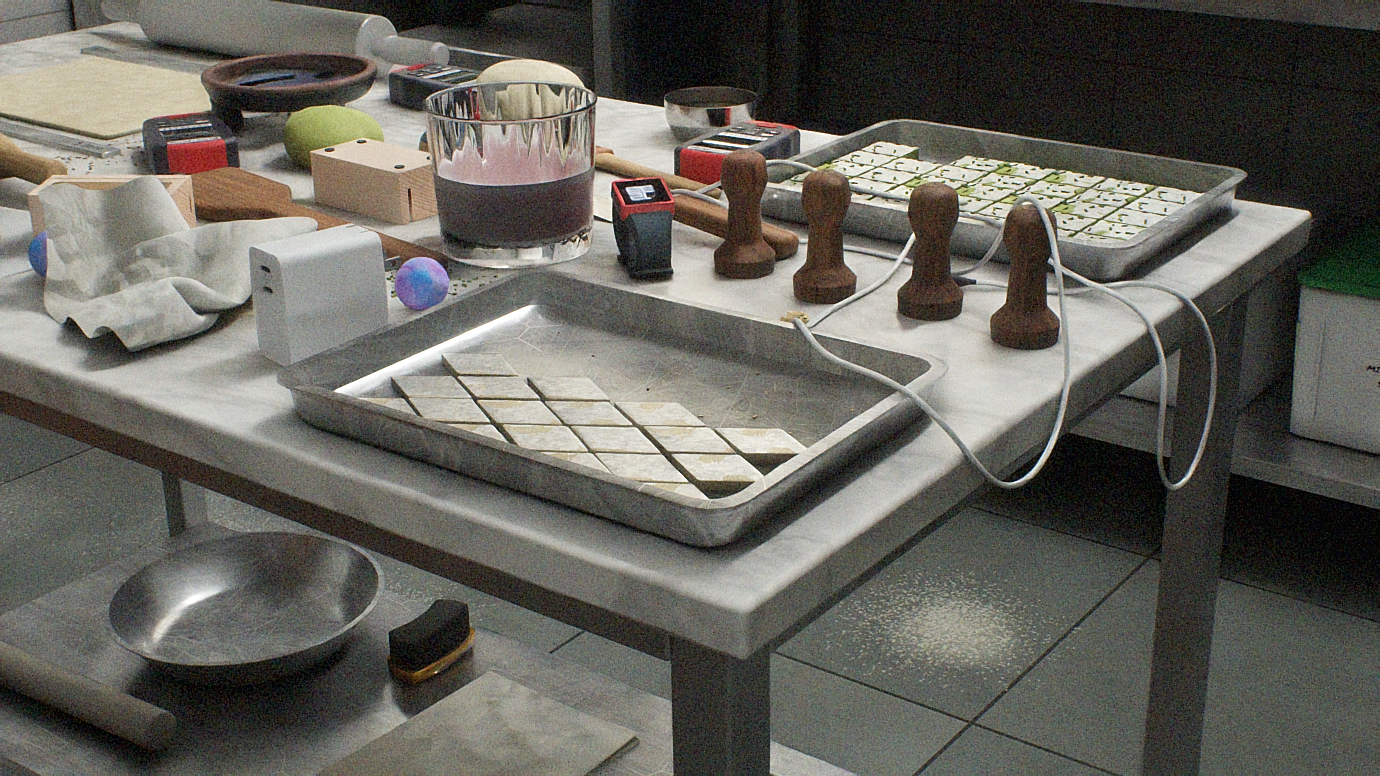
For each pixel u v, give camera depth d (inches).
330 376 41.76
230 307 46.61
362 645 81.43
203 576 85.44
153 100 69.93
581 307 46.45
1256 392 105.56
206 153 60.10
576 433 39.26
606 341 45.11
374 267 44.72
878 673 94.90
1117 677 94.18
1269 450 99.25
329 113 60.74
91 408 43.83
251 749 73.90
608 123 66.34
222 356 45.01
